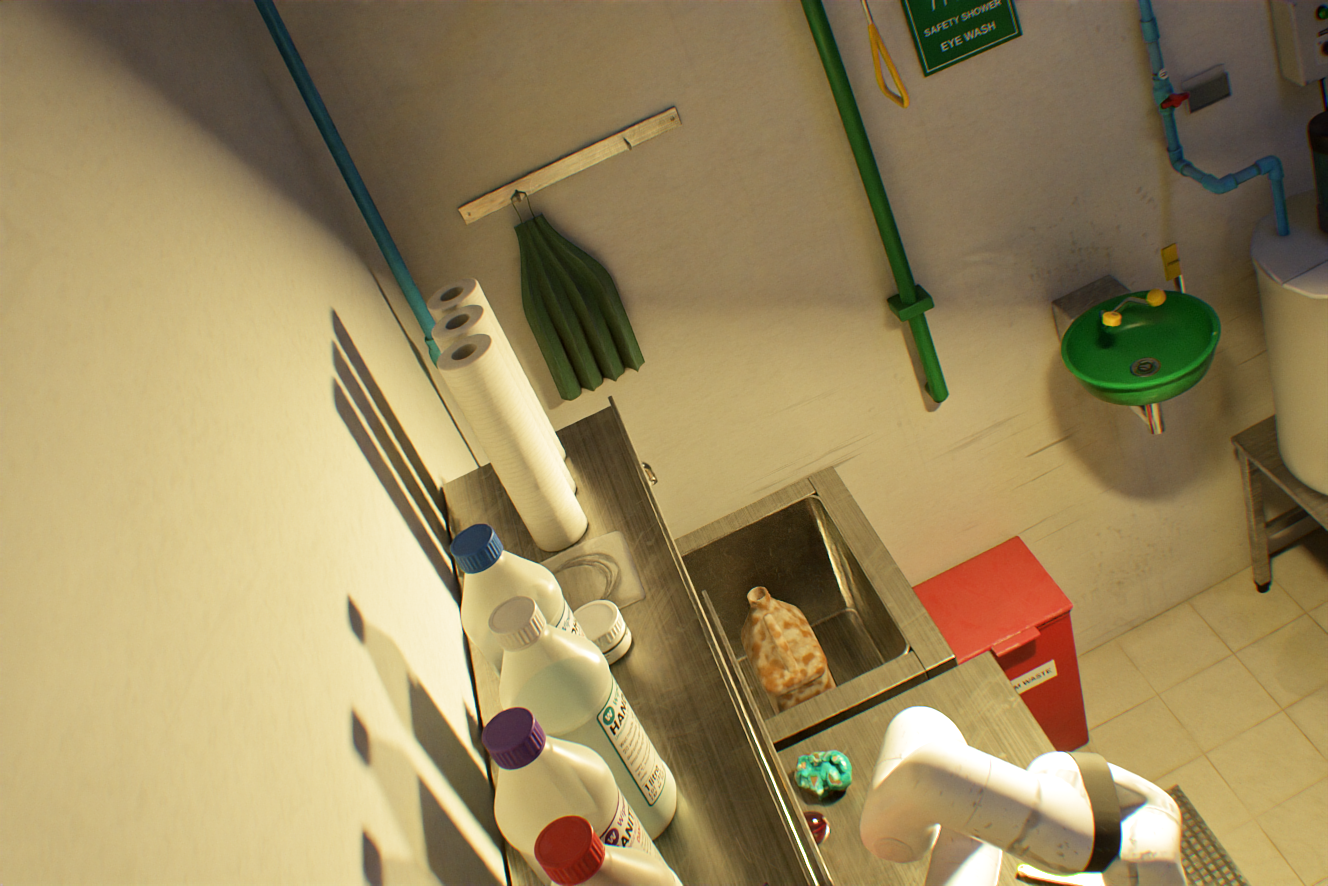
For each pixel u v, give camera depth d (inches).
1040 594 102.89
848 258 93.93
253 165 54.59
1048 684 105.20
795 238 92.26
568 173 86.05
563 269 87.76
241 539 33.25
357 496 47.50
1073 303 97.84
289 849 27.01
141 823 21.37
